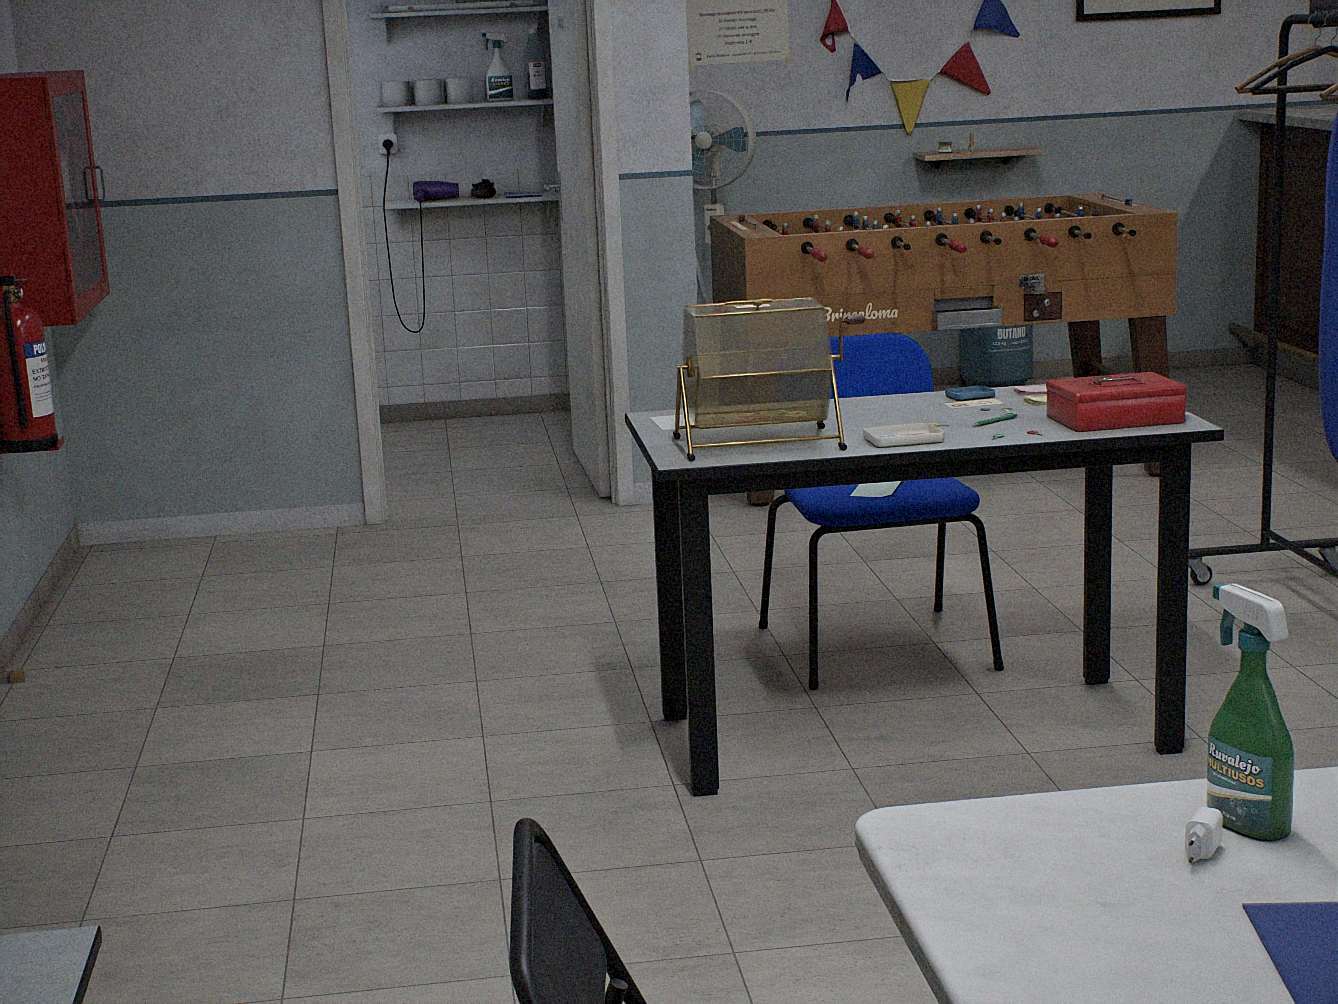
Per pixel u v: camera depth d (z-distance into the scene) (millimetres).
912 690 4828
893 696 4793
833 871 3853
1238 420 7599
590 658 5171
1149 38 8300
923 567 5853
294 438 6535
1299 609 5315
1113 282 6595
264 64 6236
